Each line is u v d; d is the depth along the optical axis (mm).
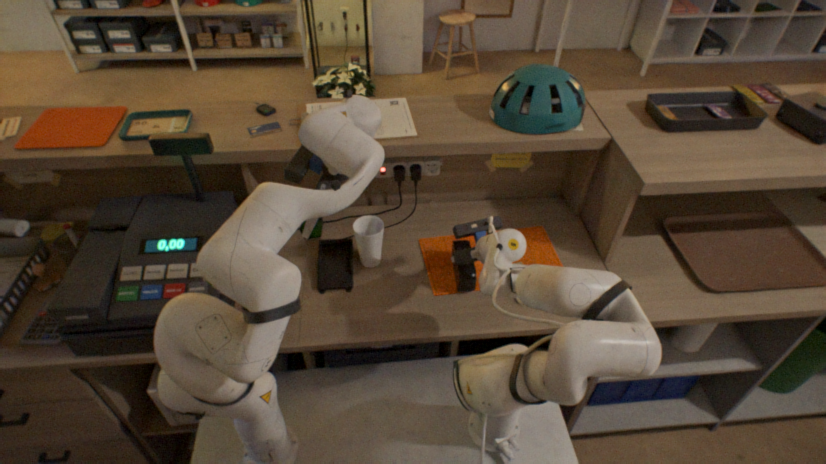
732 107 1520
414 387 1299
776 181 1282
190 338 705
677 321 1343
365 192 1655
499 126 1417
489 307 1351
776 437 1992
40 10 4126
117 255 1226
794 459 1931
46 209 1573
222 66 4216
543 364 834
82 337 1150
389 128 1388
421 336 1278
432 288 1388
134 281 1189
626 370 749
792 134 1423
